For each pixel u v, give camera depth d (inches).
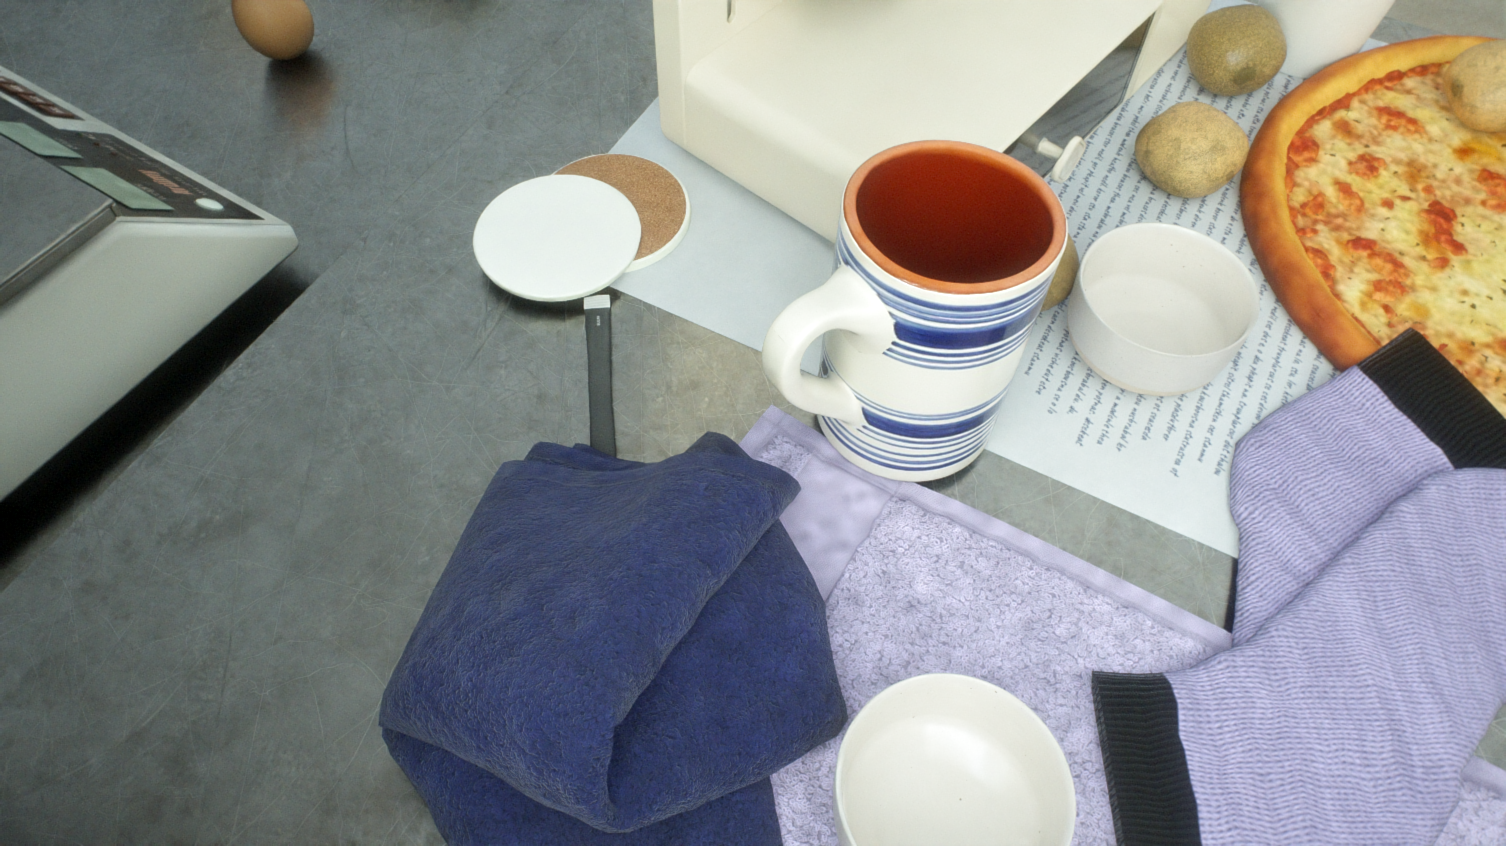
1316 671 15.72
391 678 15.02
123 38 28.74
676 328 20.19
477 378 19.53
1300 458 18.28
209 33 28.87
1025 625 16.77
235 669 16.49
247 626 16.88
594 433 18.60
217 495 18.17
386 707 14.77
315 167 26.09
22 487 21.15
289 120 27.01
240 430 18.89
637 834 14.68
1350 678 15.67
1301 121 22.67
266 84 27.75
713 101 20.34
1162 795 15.04
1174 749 15.37
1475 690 15.86
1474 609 16.64
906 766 15.37
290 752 15.80
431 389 19.39
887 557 17.41
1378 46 24.82
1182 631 16.73
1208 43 23.02
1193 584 17.35
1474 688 15.88
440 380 19.50
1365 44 24.86
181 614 16.98
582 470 17.24
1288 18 23.31
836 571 17.26
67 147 22.63
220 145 26.50
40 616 16.95
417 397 19.30
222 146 26.48
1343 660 15.83
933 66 20.48
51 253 18.26
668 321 20.28
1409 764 14.98
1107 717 15.65
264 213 23.58
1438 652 16.04
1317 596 16.50
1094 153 22.83
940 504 17.95
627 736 14.34
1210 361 17.90
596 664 13.91
